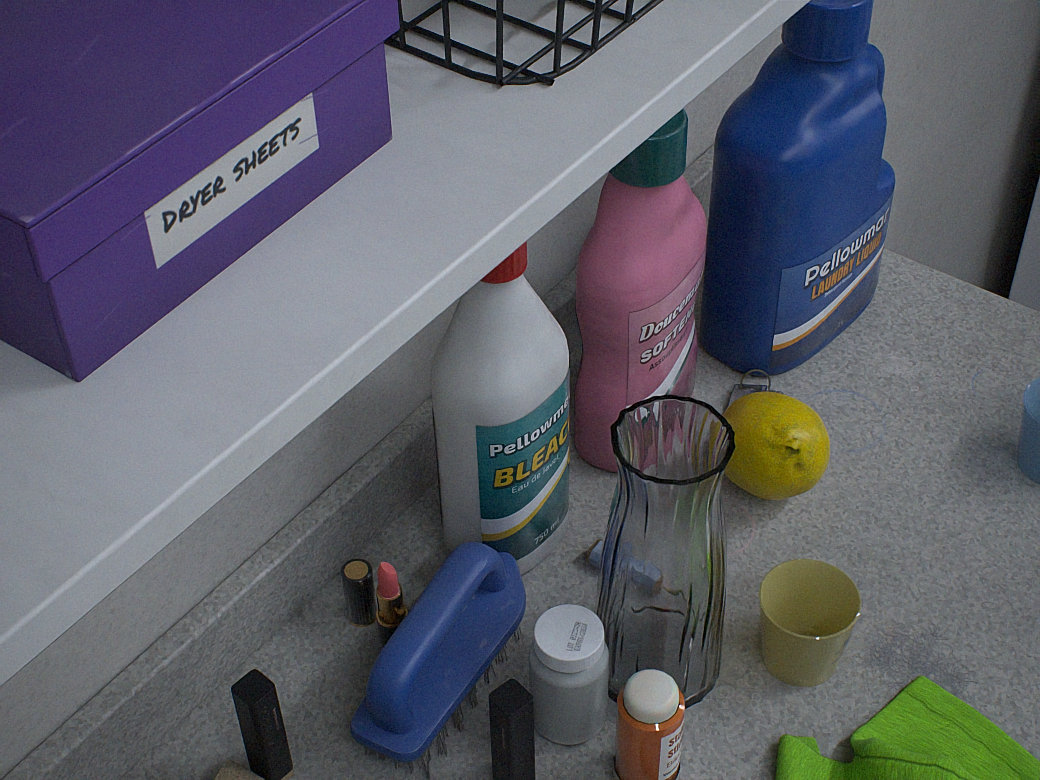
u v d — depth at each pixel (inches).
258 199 22.27
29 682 33.65
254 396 20.39
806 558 41.13
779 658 38.83
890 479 43.10
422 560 41.33
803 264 43.24
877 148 42.79
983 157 77.90
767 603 40.08
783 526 41.94
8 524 18.87
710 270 44.67
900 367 46.33
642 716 33.85
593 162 24.38
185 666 36.90
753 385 45.30
